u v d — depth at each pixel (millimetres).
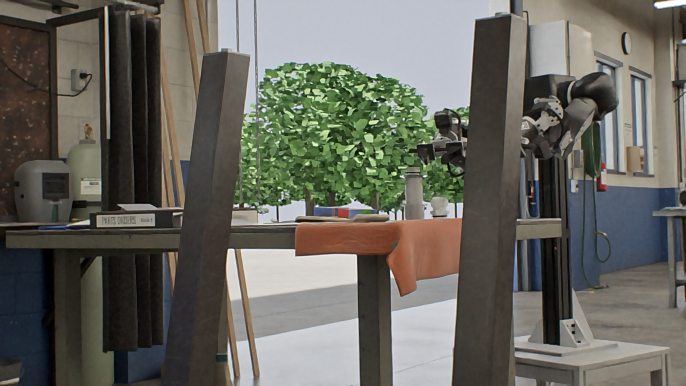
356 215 2133
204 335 1450
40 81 4481
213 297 1471
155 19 4035
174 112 4983
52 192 4172
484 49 1306
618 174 12524
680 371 4628
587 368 2211
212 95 1522
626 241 12792
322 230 1671
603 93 2336
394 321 7095
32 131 4431
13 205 4325
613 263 12256
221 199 1496
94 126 4807
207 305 1458
